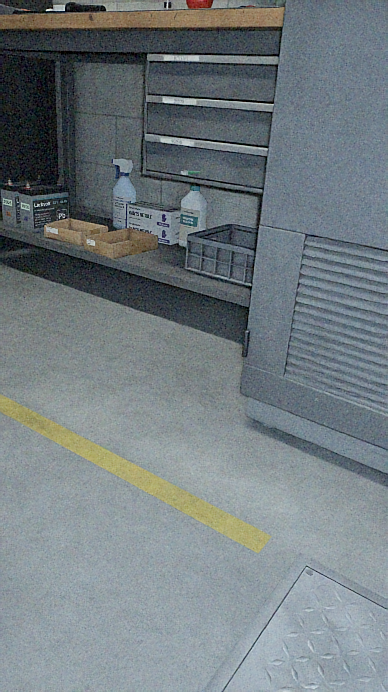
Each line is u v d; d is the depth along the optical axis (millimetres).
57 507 968
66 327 1707
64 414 1248
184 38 1372
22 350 1537
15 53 2020
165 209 2033
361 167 904
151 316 1842
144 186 2245
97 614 776
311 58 898
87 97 2277
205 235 1743
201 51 1356
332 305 1015
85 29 1504
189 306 1956
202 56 1341
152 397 1345
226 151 1405
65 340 1618
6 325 1690
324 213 964
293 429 1180
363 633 773
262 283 1080
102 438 1171
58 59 2181
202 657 727
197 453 1144
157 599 805
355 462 1153
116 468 1080
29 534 906
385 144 872
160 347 1618
